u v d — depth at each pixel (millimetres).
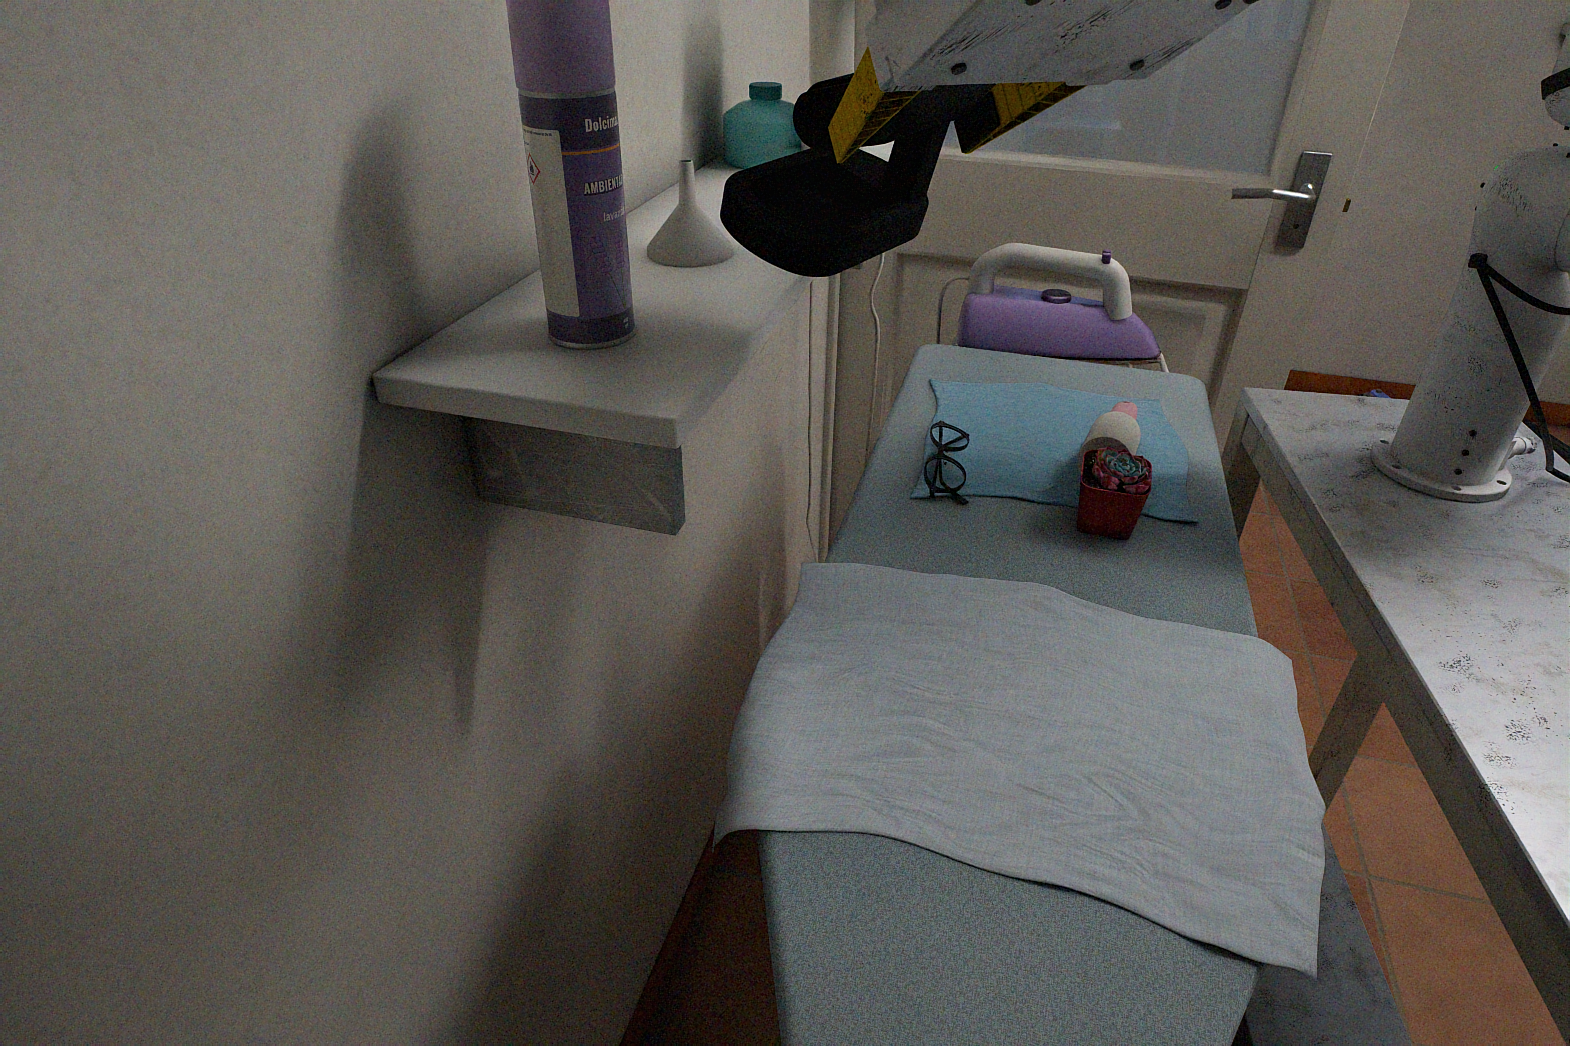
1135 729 676
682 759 1331
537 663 844
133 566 428
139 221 403
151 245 410
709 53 997
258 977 553
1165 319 1644
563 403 532
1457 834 620
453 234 621
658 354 589
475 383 551
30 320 365
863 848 588
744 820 605
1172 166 1521
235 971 534
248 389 477
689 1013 1375
